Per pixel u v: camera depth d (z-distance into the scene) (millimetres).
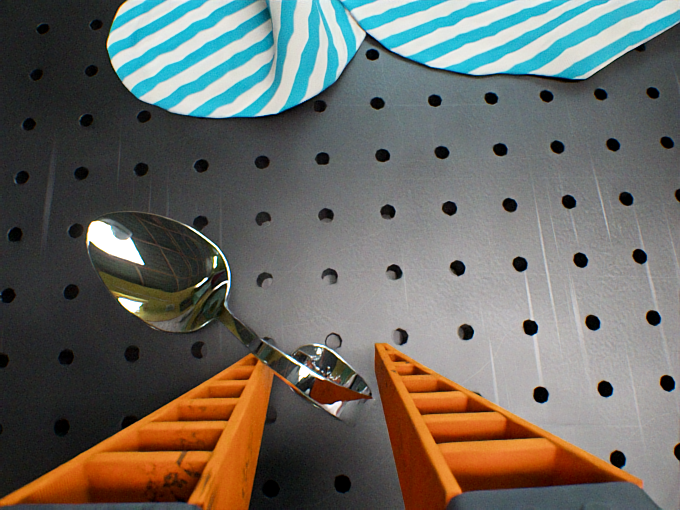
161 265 161
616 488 57
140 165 176
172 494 67
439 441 80
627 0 181
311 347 156
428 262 166
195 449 78
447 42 187
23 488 58
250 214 170
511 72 185
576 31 180
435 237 168
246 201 171
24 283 162
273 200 171
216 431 78
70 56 186
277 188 172
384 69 186
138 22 188
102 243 156
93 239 155
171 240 161
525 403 154
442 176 175
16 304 160
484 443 70
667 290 165
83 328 158
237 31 187
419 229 169
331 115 180
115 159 174
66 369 154
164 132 178
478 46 187
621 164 177
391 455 149
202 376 155
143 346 157
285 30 165
